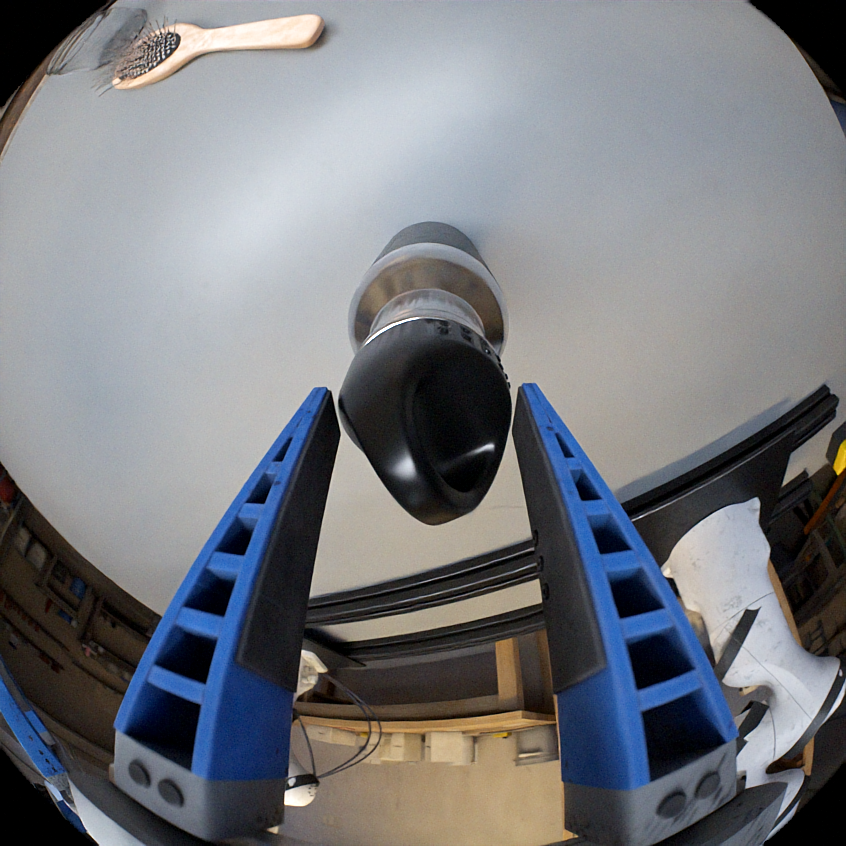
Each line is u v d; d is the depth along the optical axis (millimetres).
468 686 1716
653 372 301
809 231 171
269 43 118
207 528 465
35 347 266
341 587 544
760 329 258
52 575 2679
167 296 257
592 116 171
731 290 240
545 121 179
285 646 53
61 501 484
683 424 337
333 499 409
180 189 199
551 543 64
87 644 2421
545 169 203
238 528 59
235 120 170
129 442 366
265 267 250
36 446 384
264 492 67
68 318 252
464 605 575
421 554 475
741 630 251
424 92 170
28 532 2259
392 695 1886
